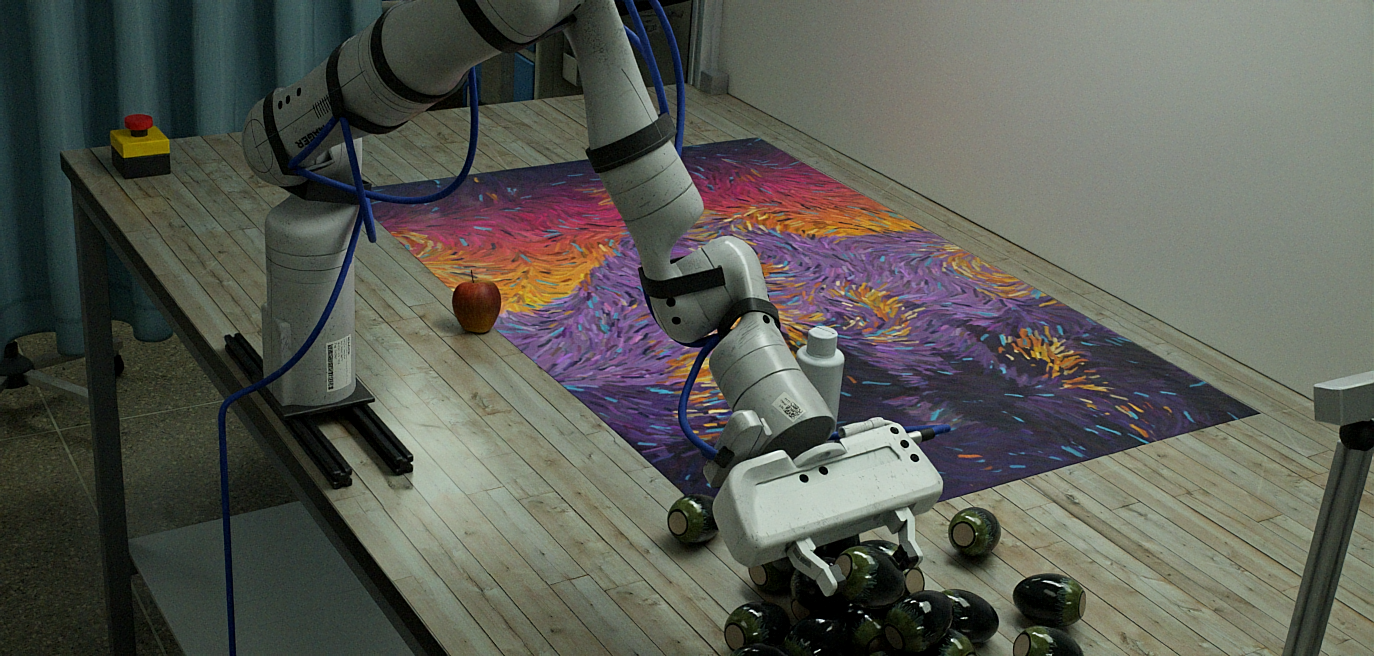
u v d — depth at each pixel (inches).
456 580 61.74
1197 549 67.52
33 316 132.02
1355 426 49.08
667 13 183.42
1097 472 72.80
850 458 55.49
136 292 130.95
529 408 74.42
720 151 108.39
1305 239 79.79
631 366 78.90
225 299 82.52
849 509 54.00
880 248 94.90
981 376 80.64
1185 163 85.32
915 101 102.72
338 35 135.45
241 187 96.51
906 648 56.25
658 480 69.46
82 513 130.90
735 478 53.11
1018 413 77.34
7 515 129.88
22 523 129.01
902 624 56.10
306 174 65.32
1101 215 90.91
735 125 113.69
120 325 161.56
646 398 76.03
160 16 128.51
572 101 115.98
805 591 58.06
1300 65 78.46
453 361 78.11
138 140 96.17
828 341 67.27
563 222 95.05
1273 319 82.16
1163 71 85.58
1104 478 72.35
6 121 124.98
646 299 60.02
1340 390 47.68
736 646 57.78
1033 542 67.11
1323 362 80.04
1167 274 87.55
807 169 106.39
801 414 54.91
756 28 116.02
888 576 53.14
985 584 64.06
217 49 125.89
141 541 111.47
